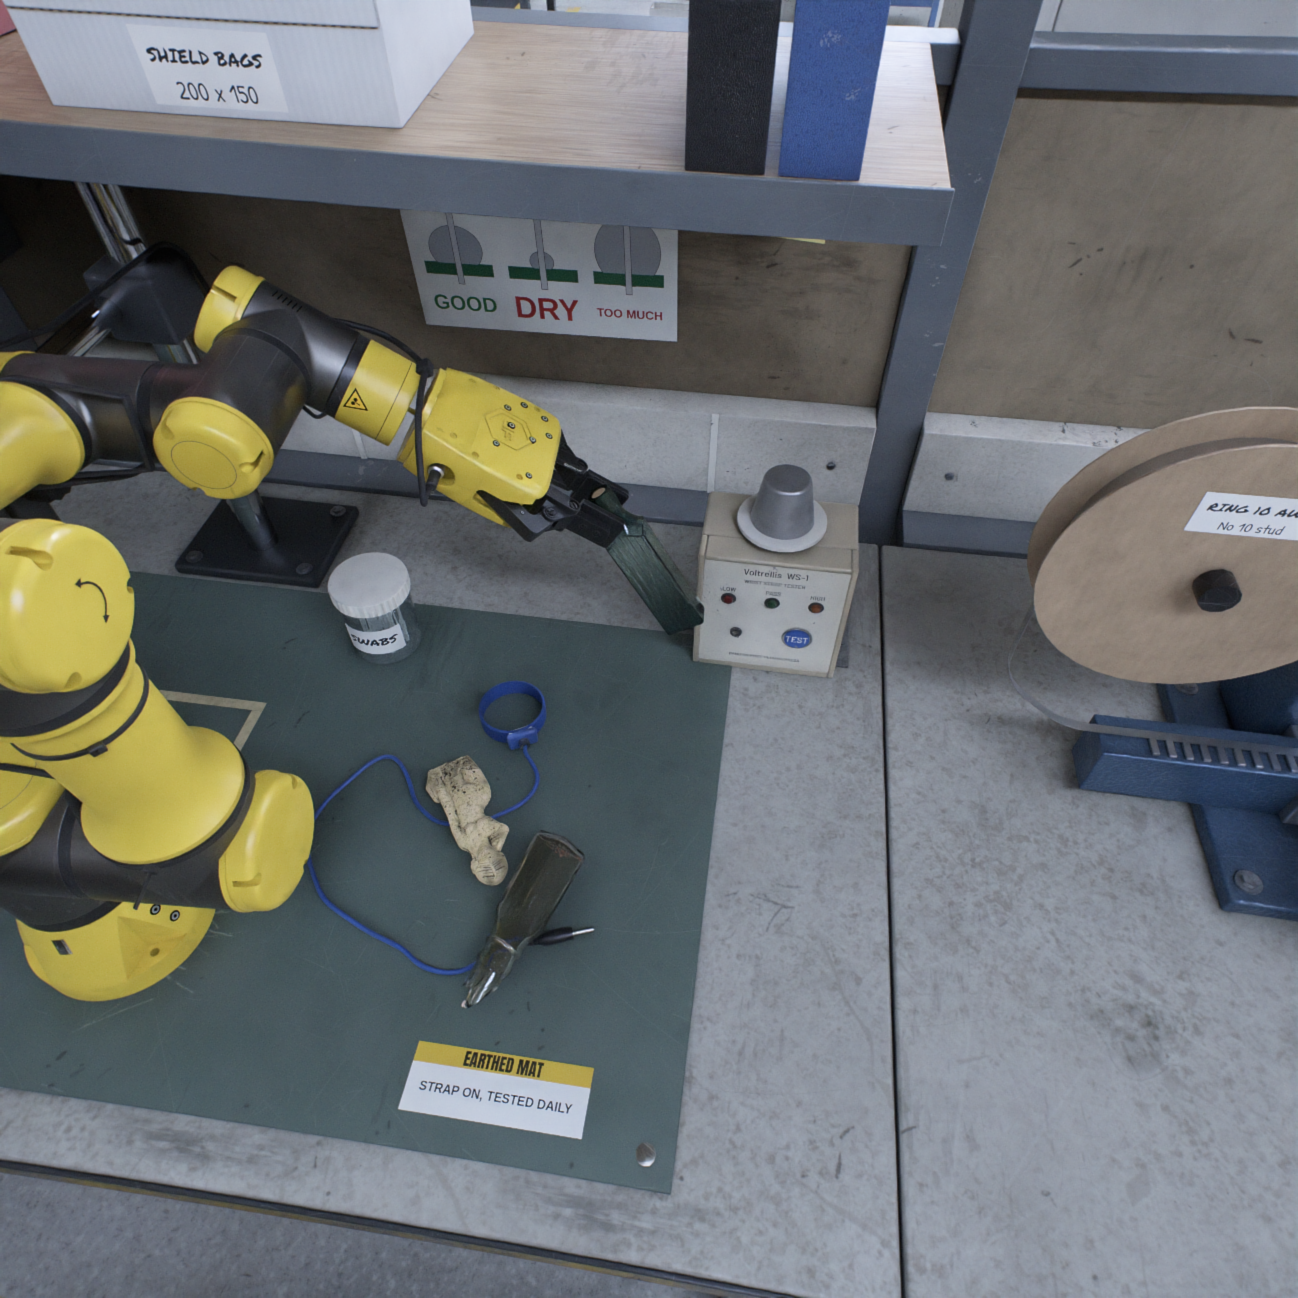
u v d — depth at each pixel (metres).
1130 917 0.719
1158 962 0.696
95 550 0.397
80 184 0.687
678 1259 0.570
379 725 0.836
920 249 0.825
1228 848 0.740
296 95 0.589
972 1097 0.632
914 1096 0.632
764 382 0.977
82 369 0.546
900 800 0.788
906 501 1.025
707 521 0.806
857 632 0.918
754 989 0.679
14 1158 0.610
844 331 0.919
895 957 0.697
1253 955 0.700
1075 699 0.862
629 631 0.914
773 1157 0.607
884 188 0.532
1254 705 0.784
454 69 0.671
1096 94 0.736
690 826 0.767
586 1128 0.615
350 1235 1.334
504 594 0.952
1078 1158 0.608
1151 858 0.753
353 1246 1.326
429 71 0.636
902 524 1.022
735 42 0.501
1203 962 0.696
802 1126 0.619
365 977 0.682
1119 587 0.589
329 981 0.680
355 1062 0.643
